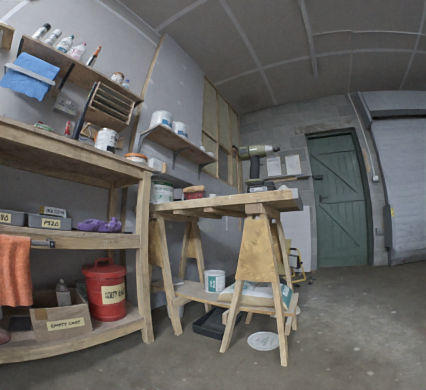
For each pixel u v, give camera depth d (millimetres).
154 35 1299
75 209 781
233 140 2712
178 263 1364
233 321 653
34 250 545
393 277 1085
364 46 1120
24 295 246
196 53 1706
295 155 2433
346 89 1975
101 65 864
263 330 810
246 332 806
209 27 1329
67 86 682
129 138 1134
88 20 653
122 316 620
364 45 1106
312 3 845
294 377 402
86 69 646
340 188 2185
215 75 2103
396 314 546
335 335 607
